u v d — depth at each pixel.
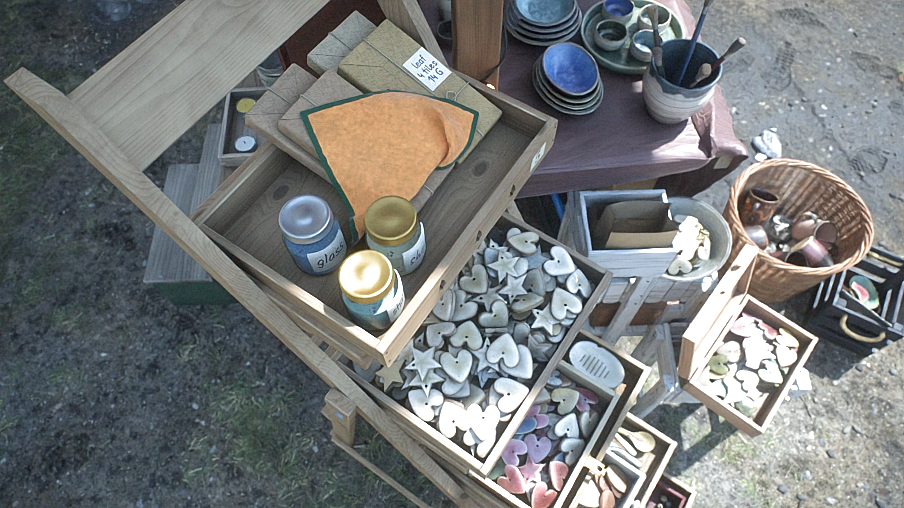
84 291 1.973
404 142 0.726
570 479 1.018
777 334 1.449
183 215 0.626
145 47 0.581
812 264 1.750
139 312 1.935
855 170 2.123
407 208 0.657
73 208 2.121
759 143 2.161
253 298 0.706
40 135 2.273
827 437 1.714
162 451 1.735
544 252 1.001
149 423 1.773
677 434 1.726
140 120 0.592
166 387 1.821
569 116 1.217
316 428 1.756
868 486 1.653
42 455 1.738
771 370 1.363
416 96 0.730
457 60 0.902
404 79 0.763
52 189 2.159
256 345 1.875
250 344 1.877
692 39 1.127
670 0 1.351
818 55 2.372
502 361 0.880
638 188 1.761
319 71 0.781
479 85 0.788
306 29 0.900
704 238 1.355
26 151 2.238
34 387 1.830
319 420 1.766
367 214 0.654
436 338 0.892
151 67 0.589
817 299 1.852
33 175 2.189
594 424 1.086
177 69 0.606
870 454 1.690
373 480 1.687
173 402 1.800
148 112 0.595
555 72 1.214
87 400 1.808
